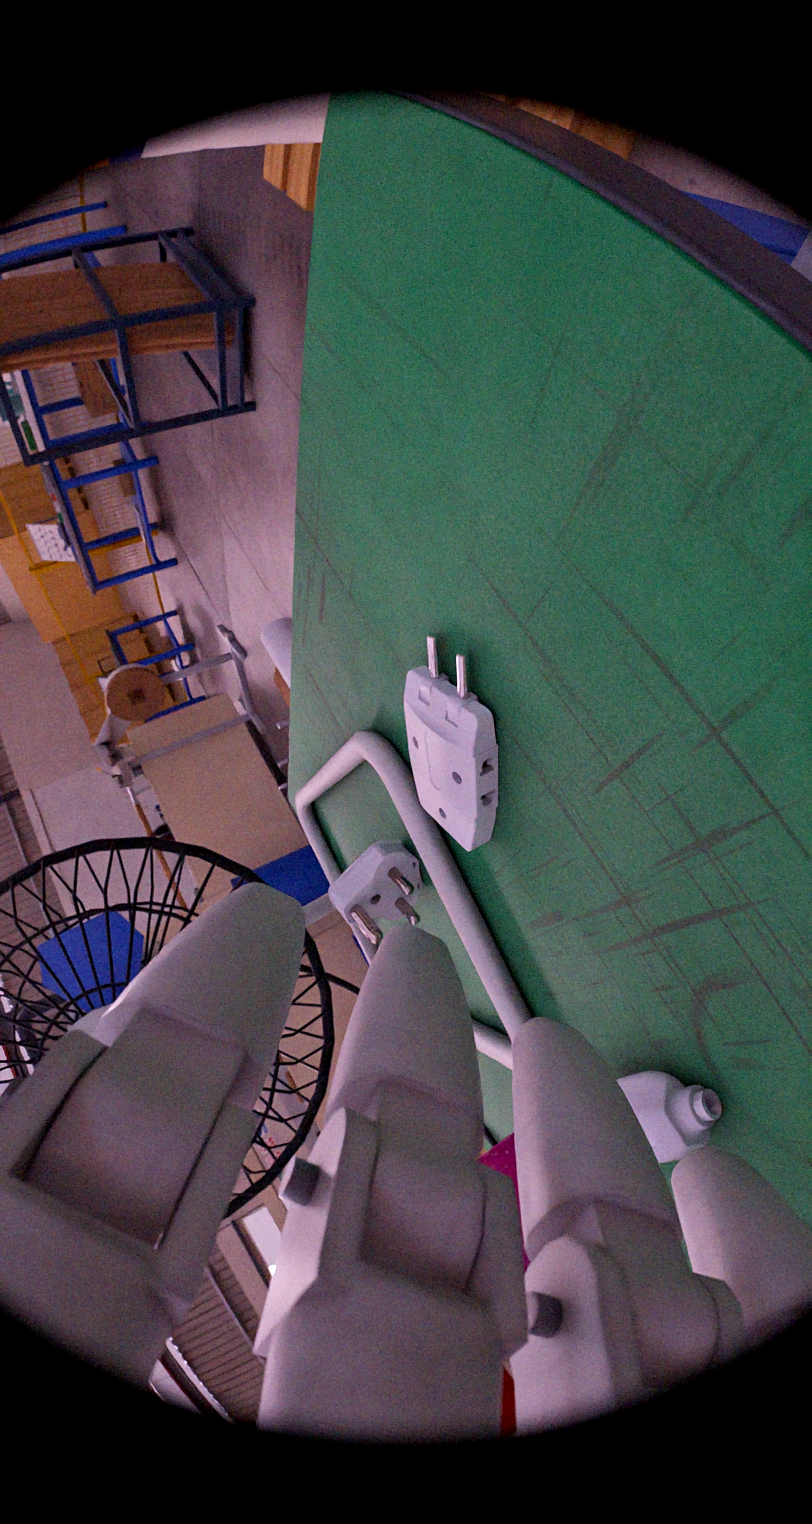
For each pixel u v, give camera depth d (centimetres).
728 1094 18.5
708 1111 18.5
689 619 13.0
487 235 12.7
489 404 15.3
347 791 43.4
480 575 18.9
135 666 417.5
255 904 6.3
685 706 14.1
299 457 26.8
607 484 13.3
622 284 10.6
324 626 33.2
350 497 24.2
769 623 11.3
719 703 13.2
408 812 30.0
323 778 41.6
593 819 19.1
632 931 19.8
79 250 188.7
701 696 13.5
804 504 9.7
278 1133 1422.7
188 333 191.3
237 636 430.3
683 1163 6.2
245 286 192.2
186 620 614.4
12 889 32.8
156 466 439.7
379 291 16.9
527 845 23.6
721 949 16.3
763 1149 17.9
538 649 18.0
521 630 18.3
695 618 12.8
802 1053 14.9
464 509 18.2
